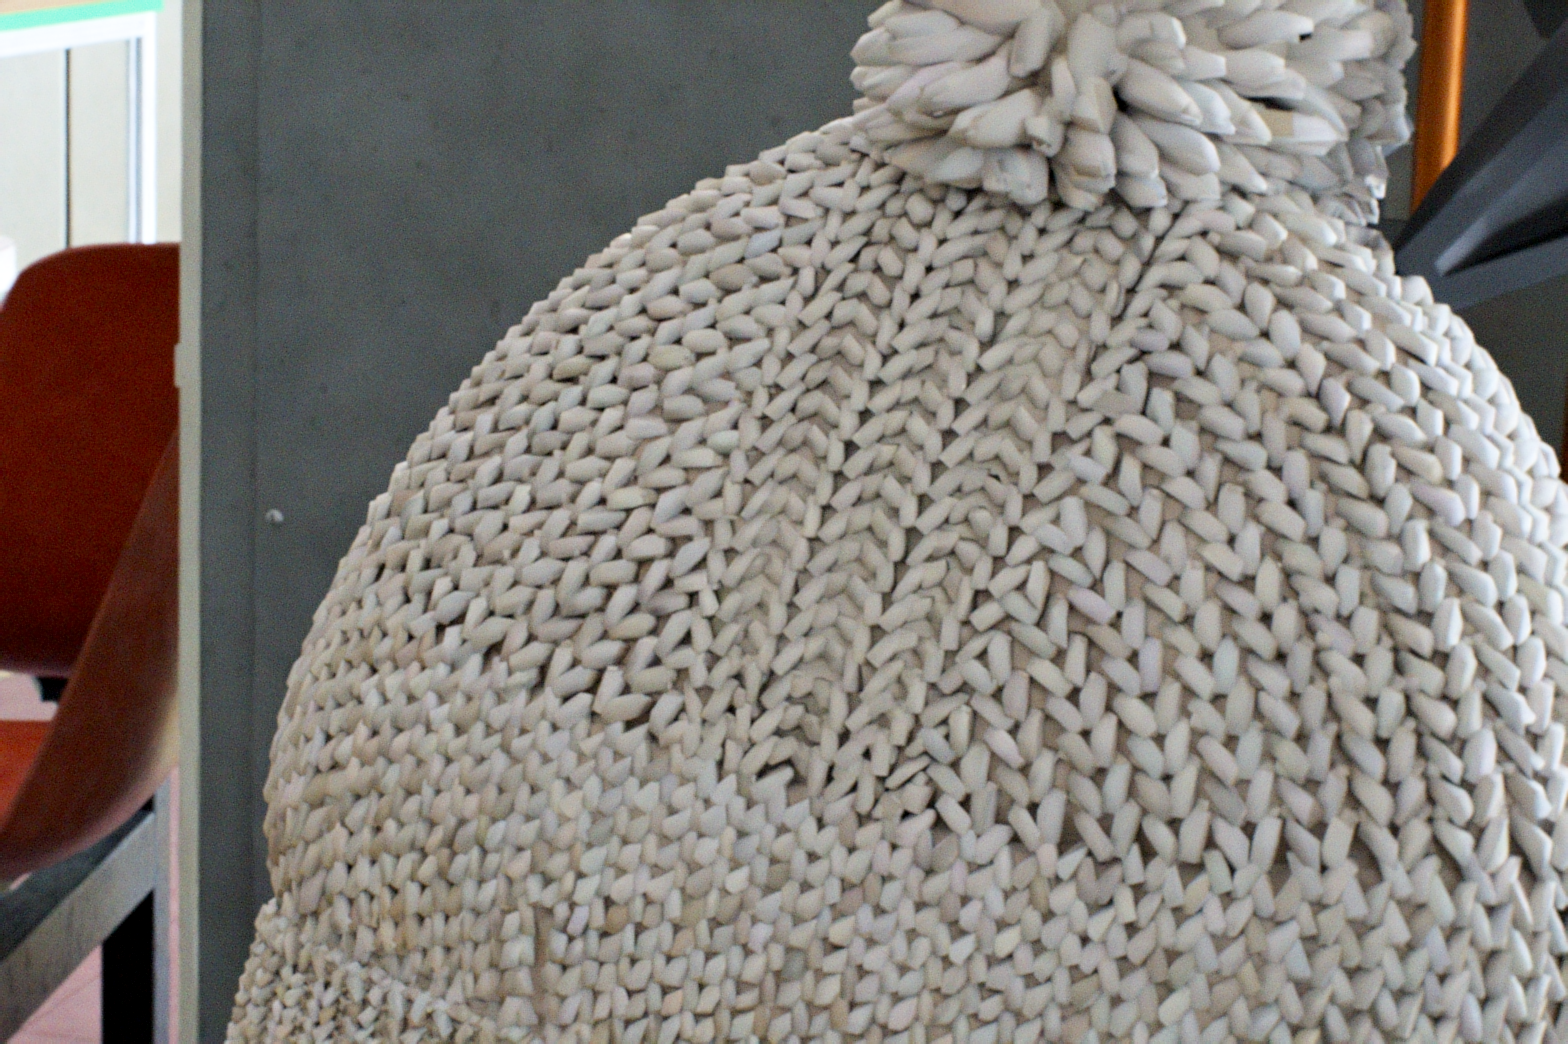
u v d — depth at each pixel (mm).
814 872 450
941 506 454
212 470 2081
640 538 474
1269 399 446
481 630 486
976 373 461
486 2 1984
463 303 2018
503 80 1989
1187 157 457
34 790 2334
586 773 470
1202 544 440
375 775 494
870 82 476
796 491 467
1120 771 435
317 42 2015
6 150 7135
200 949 2138
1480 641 434
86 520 2876
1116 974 431
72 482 2863
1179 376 449
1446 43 1758
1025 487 450
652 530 477
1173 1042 428
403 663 494
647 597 471
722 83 1955
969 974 439
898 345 465
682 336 484
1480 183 468
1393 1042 424
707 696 465
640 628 471
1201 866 433
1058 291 459
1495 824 427
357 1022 492
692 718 463
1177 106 454
